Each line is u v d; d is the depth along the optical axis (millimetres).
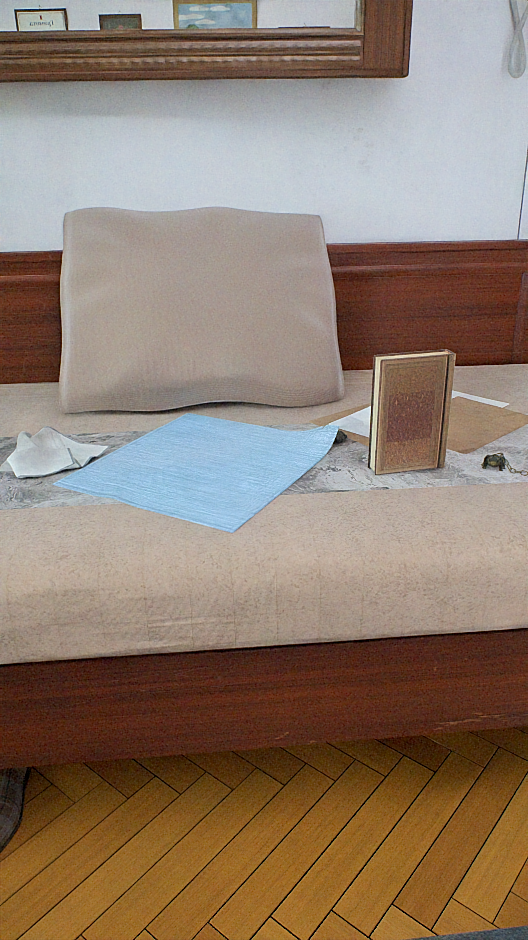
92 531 898
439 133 1454
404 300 1539
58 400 1379
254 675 917
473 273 1526
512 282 1545
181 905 974
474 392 1395
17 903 978
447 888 991
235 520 917
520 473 1038
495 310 1567
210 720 941
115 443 1171
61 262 1441
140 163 1424
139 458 1108
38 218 1448
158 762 1206
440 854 1040
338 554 853
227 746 963
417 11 1360
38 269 1442
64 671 887
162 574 829
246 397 1306
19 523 921
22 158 1400
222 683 918
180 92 1379
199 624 850
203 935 936
